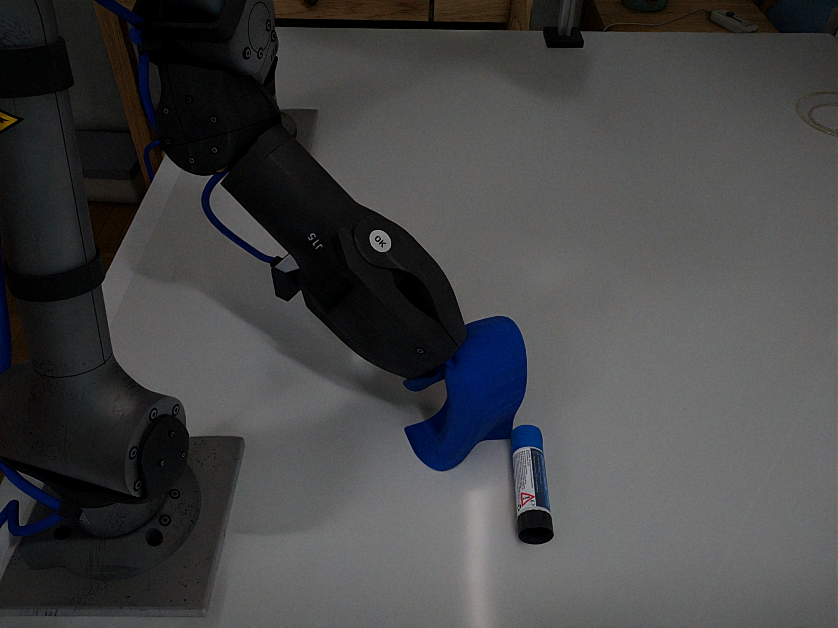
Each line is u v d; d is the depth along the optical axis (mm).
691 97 1081
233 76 520
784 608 515
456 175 919
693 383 668
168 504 531
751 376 676
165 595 503
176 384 660
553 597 519
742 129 1013
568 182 911
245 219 845
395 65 1149
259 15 507
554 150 967
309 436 619
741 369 682
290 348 695
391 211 861
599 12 1870
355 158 946
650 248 815
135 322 718
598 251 810
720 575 533
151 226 838
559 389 661
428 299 551
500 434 619
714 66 1159
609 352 696
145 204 870
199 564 519
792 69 1153
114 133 2244
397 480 588
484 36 1235
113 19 1594
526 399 652
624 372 677
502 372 575
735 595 522
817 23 1832
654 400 653
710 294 759
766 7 2016
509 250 809
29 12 338
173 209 858
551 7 2080
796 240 828
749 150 972
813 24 1836
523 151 964
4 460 482
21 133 357
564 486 586
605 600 518
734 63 1168
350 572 530
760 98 1081
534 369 679
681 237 830
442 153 958
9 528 504
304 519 561
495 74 1130
